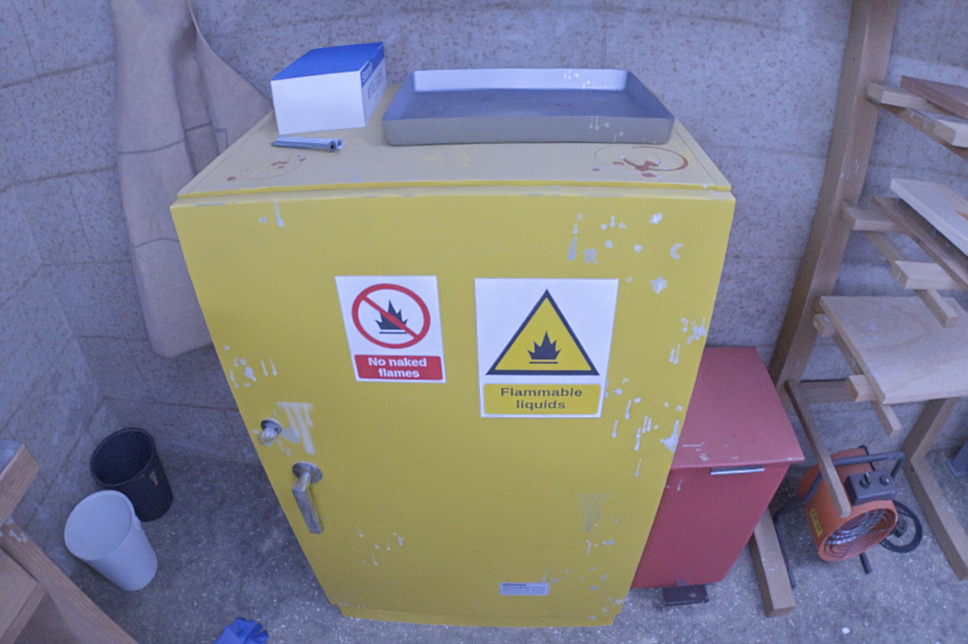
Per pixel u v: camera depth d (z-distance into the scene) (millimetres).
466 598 1013
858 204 986
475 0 829
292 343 662
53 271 1163
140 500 1267
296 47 877
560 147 634
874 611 1048
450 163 599
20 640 649
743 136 932
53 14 809
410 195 548
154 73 800
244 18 843
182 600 1153
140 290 1017
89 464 1313
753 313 1151
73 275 1168
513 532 868
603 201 542
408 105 784
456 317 629
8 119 929
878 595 1080
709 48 848
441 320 633
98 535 1176
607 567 929
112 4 720
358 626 1141
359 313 631
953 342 849
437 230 568
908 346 849
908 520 1238
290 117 705
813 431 1043
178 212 564
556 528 858
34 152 977
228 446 1484
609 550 895
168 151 879
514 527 860
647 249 570
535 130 632
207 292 624
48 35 832
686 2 807
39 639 630
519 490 803
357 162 614
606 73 830
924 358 820
